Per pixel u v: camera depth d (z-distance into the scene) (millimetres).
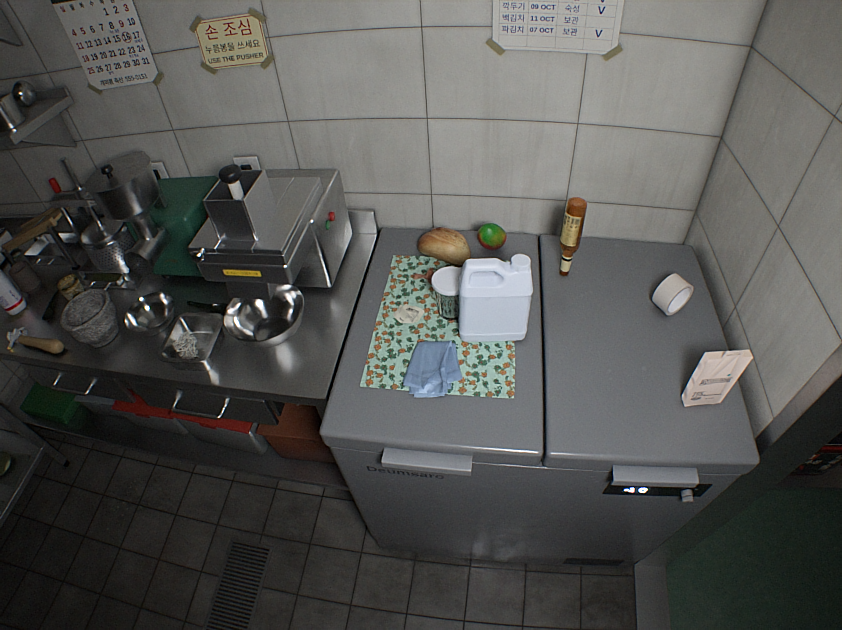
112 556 1676
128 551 1692
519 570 1602
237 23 1104
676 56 1015
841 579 1422
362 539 1721
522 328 1066
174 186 1402
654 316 1127
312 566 1656
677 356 1042
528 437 941
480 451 936
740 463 857
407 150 1342
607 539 1277
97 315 1237
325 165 1416
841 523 1550
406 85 1195
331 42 1129
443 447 946
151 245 1259
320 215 1232
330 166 1416
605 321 1128
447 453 959
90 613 1520
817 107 737
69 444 2042
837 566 1452
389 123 1285
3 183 1625
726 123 1105
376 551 1687
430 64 1143
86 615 1515
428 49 1114
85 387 1368
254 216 1049
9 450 1800
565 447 919
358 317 1190
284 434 1584
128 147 1440
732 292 1082
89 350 1309
